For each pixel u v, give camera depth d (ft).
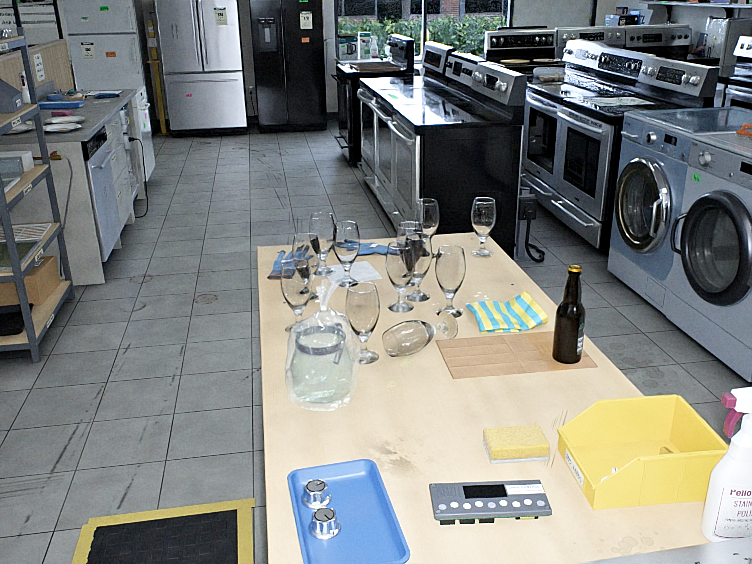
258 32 27.370
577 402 4.927
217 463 8.969
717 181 10.752
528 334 5.856
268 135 28.598
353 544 3.695
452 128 13.809
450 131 13.825
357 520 3.860
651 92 16.346
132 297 13.831
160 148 26.618
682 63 15.082
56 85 19.377
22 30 11.942
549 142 19.317
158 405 10.238
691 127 11.855
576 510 3.924
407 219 15.219
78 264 14.285
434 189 14.214
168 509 8.182
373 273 7.178
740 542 3.458
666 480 3.899
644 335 12.000
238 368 11.190
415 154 13.926
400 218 16.024
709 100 14.446
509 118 14.033
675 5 28.992
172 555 7.513
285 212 18.849
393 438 4.572
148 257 15.870
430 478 4.197
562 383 5.162
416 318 6.203
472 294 6.661
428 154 13.929
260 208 19.226
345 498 4.026
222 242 16.719
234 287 14.206
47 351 11.825
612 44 25.071
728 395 3.411
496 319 6.014
